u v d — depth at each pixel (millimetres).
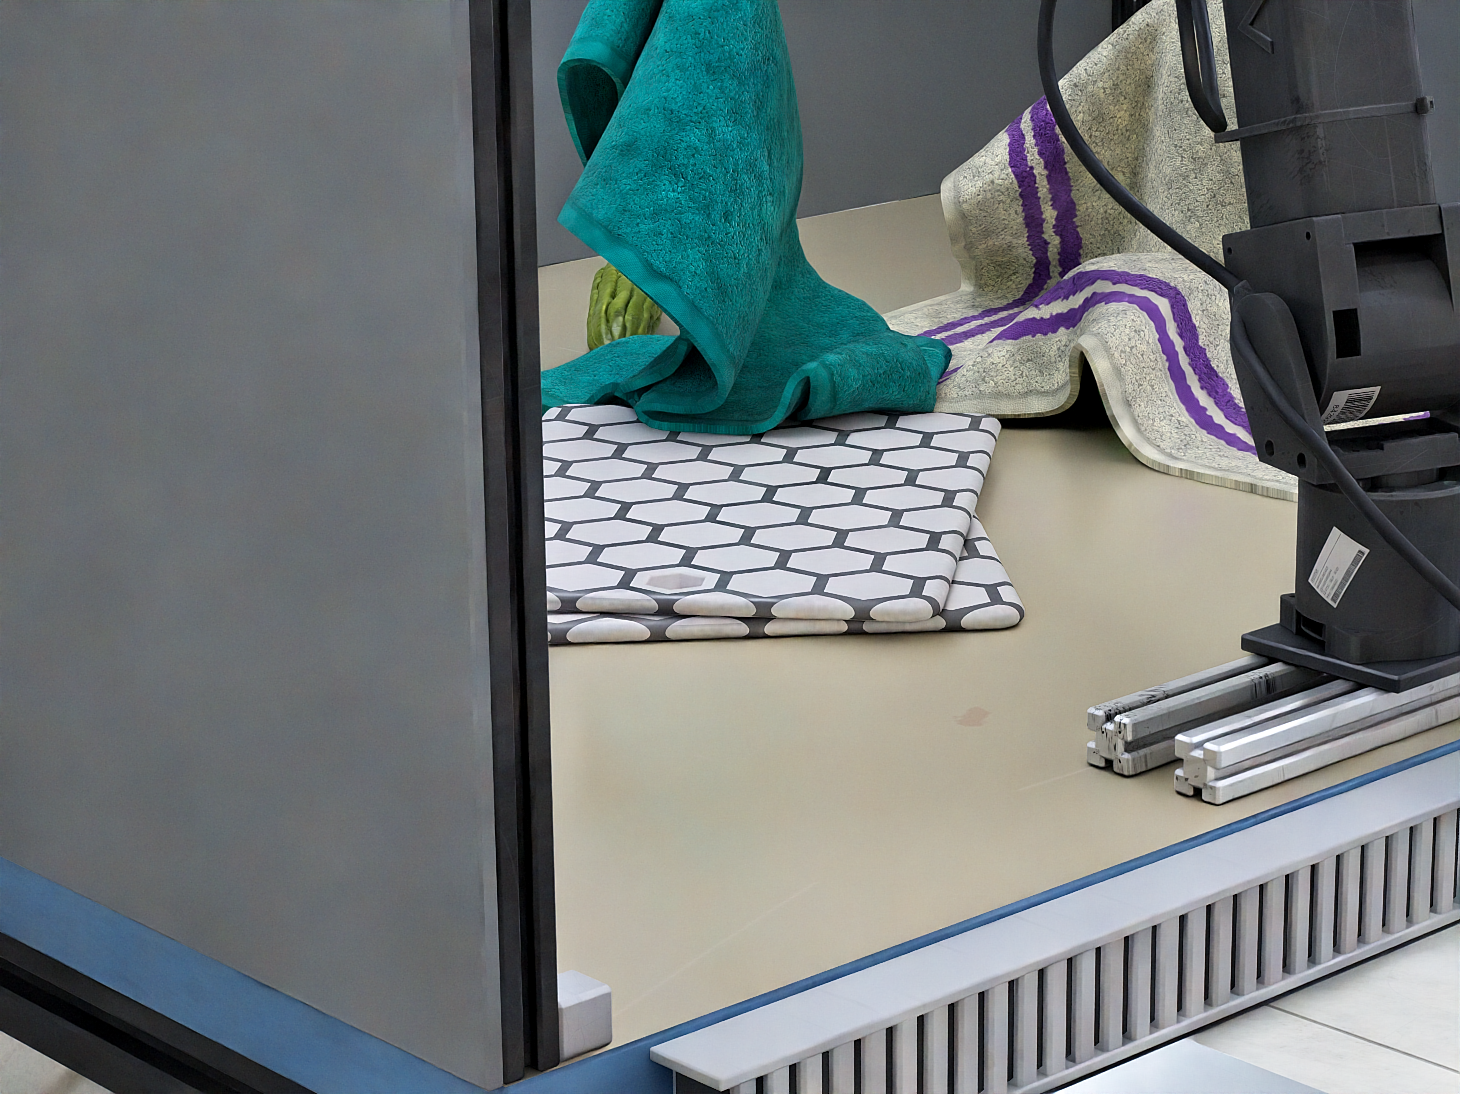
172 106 1025
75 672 1124
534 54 2031
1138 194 1905
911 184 2245
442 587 974
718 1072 1023
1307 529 1282
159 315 1051
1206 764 1212
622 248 1593
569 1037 1021
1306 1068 3219
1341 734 1255
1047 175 1883
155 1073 1168
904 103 2227
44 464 1114
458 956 1002
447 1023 1012
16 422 1121
